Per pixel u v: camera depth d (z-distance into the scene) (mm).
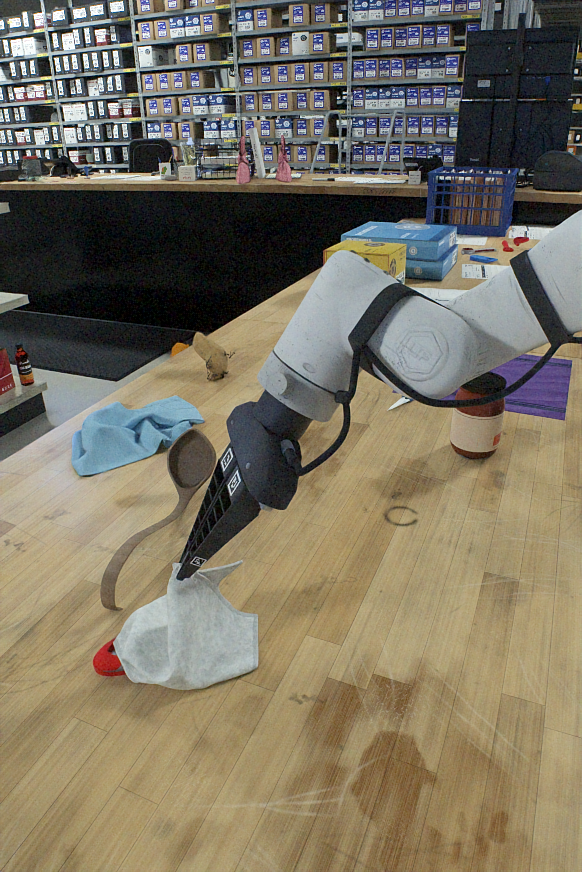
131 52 6163
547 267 476
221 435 1061
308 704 571
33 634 656
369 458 979
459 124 3163
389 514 841
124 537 809
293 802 487
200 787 500
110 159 6637
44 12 6161
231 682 596
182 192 3706
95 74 6255
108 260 4159
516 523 815
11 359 3716
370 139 5472
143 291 4156
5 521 846
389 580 722
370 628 655
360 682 592
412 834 461
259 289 3791
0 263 4582
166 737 542
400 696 576
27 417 2941
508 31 2917
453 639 638
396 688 585
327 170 5832
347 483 914
